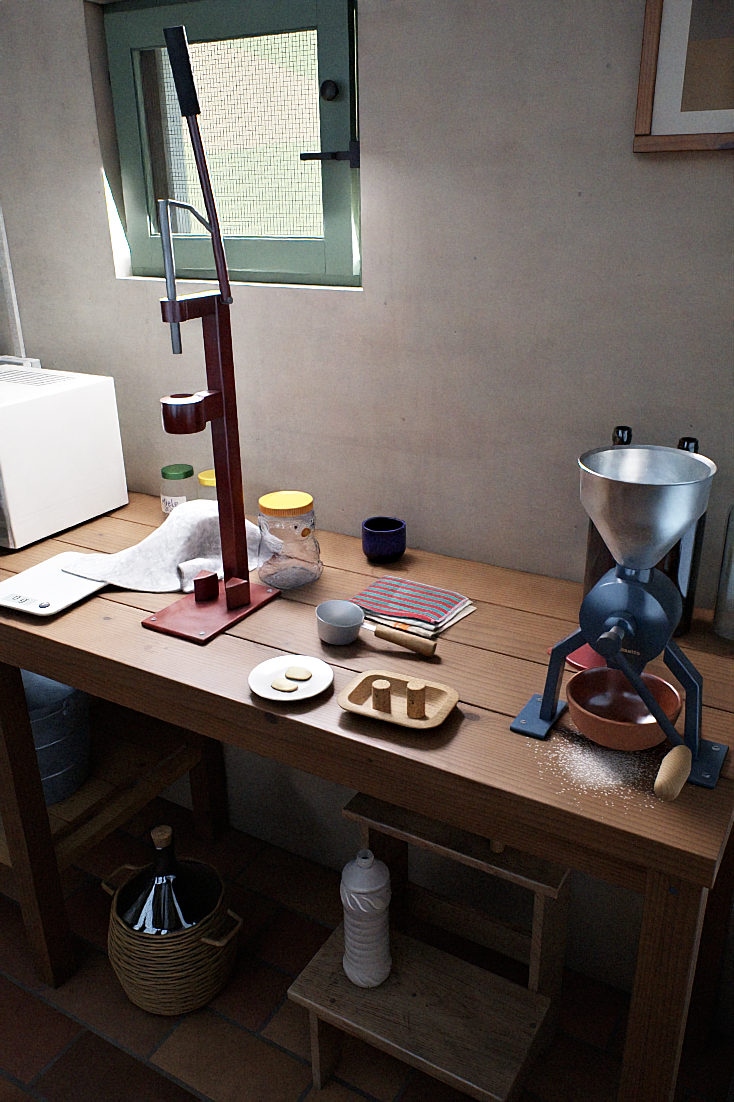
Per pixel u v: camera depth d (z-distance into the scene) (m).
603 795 1.011
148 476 2.006
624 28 1.227
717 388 1.323
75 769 1.925
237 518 1.450
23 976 1.865
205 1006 1.792
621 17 1.224
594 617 1.035
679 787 0.906
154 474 1.994
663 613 0.990
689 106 1.206
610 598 1.016
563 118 1.306
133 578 1.551
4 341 2.100
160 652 1.336
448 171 1.419
